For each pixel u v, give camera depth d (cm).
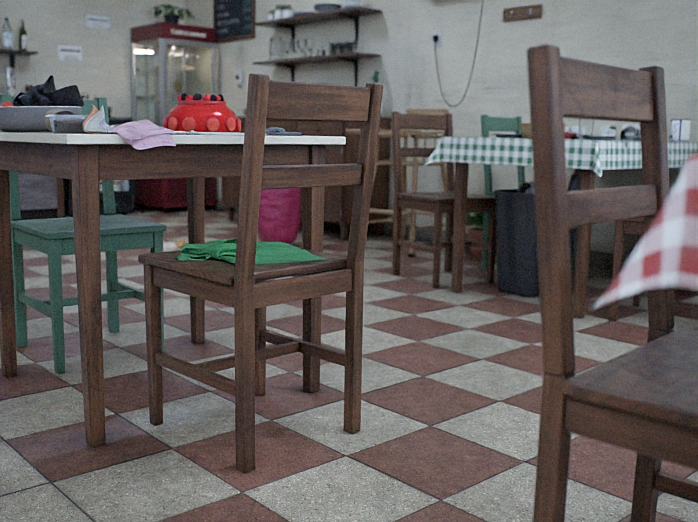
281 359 261.6
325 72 617.5
